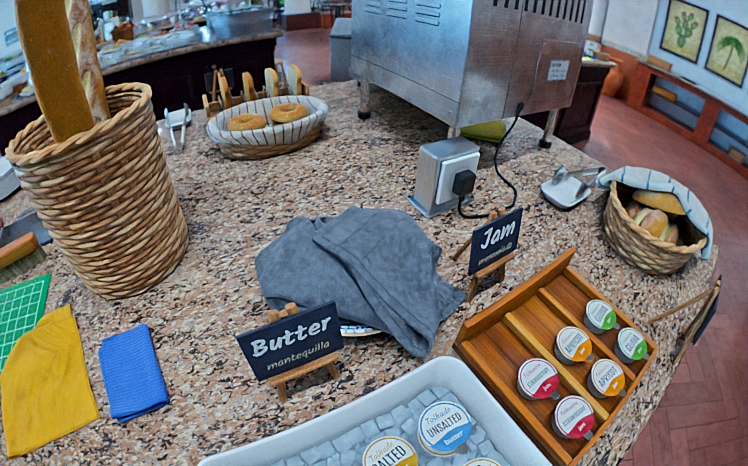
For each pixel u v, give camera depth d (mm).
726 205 2252
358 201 610
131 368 301
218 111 940
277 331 267
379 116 938
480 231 374
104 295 384
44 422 208
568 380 301
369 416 276
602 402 281
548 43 575
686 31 3428
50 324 309
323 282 363
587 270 472
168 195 429
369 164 717
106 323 355
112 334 343
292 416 298
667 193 467
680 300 398
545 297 405
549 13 532
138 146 348
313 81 4246
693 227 488
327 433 256
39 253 411
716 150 3297
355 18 757
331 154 749
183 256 476
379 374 346
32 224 492
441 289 440
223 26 2236
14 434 171
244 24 2268
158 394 282
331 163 717
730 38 2716
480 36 486
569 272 440
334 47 3956
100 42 3908
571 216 589
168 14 4745
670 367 306
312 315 280
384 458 224
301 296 360
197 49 2164
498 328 382
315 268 373
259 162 714
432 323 358
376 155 751
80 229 307
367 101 896
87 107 264
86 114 265
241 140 674
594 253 504
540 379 300
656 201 483
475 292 445
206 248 495
